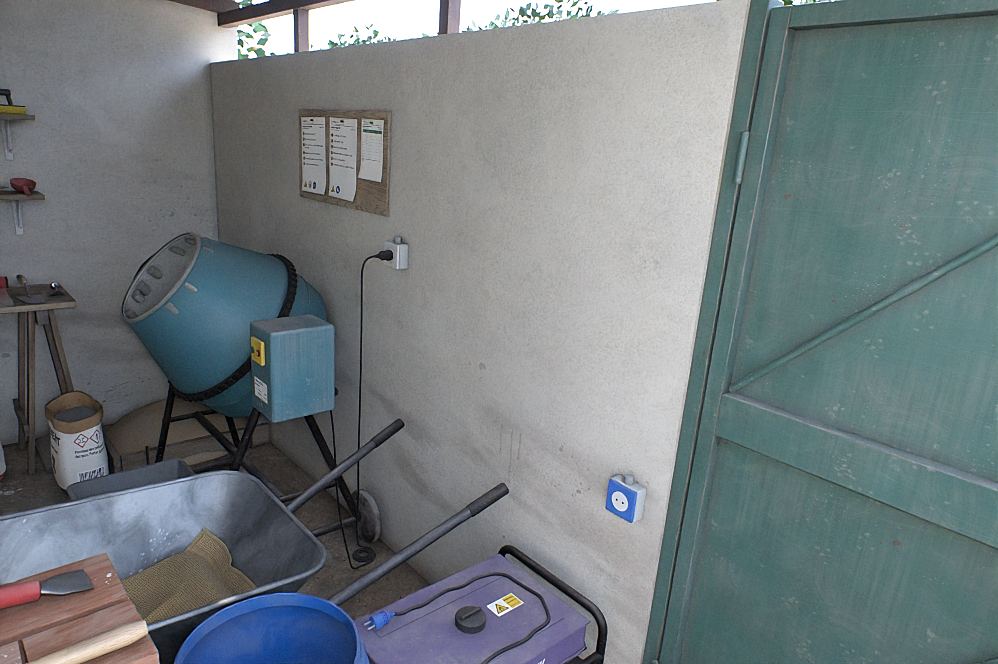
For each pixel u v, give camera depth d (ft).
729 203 4.504
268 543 5.928
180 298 7.330
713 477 5.014
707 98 4.487
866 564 4.249
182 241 8.197
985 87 3.458
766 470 4.684
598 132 5.220
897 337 3.933
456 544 7.528
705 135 4.535
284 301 7.922
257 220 10.581
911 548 4.033
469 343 6.841
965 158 3.564
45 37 9.690
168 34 10.710
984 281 3.574
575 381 5.775
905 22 3.687
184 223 11.617
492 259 6.388
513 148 5.964
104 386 11.447
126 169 10.814
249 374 7.776
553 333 5.899
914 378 3.894
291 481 10.197
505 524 6.796
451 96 6.522
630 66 4.914
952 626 3.920
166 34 10.692
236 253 7.943
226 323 7.526
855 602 4.335
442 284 7.057
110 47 10.242
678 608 5.301
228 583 5.970
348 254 8.503
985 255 3.555
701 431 4.916
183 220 11.593
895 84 3.764
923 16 3.531
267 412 6.867
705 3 4.406
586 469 5.819
